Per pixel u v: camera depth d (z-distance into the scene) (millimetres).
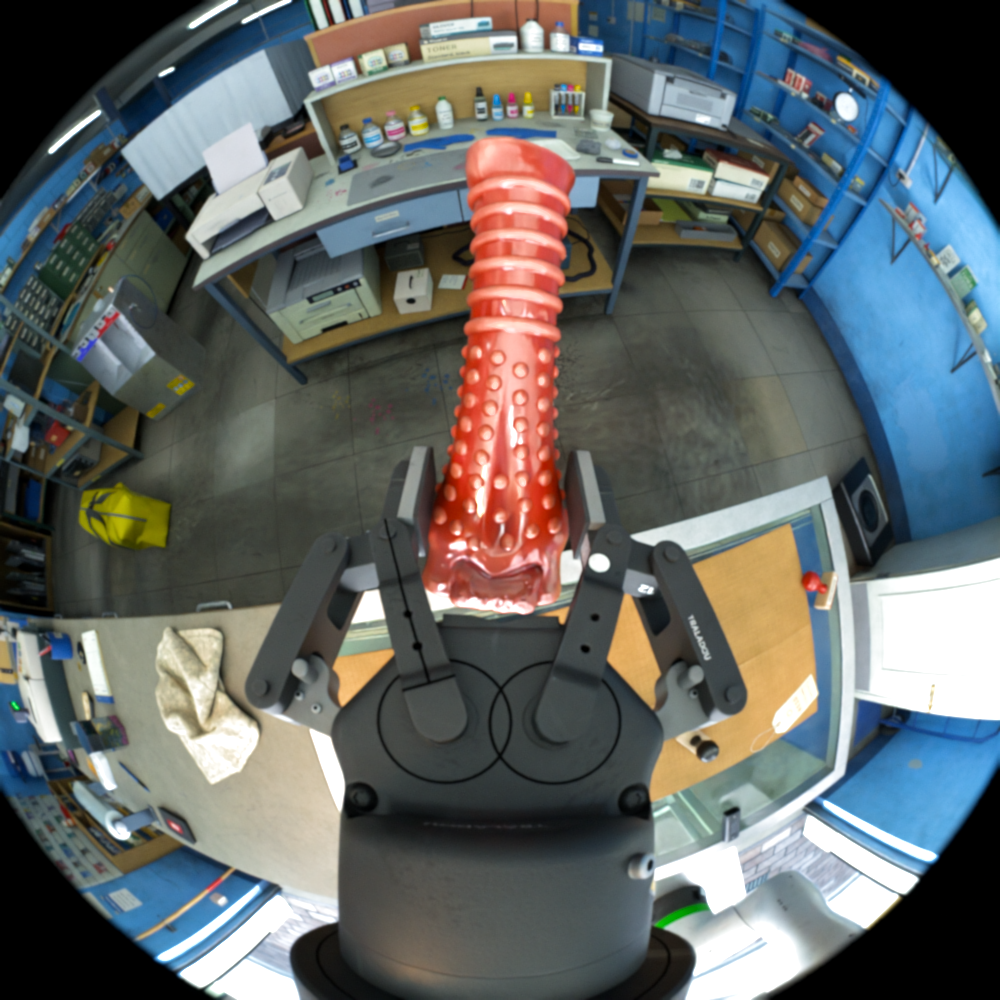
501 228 112
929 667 524
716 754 290
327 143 771
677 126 775
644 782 65
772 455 1343
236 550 1413
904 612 748
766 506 413
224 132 913
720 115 697
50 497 1694
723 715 74
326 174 855
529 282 118
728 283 1563
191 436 1576
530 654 89
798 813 898
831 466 1305
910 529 1045
